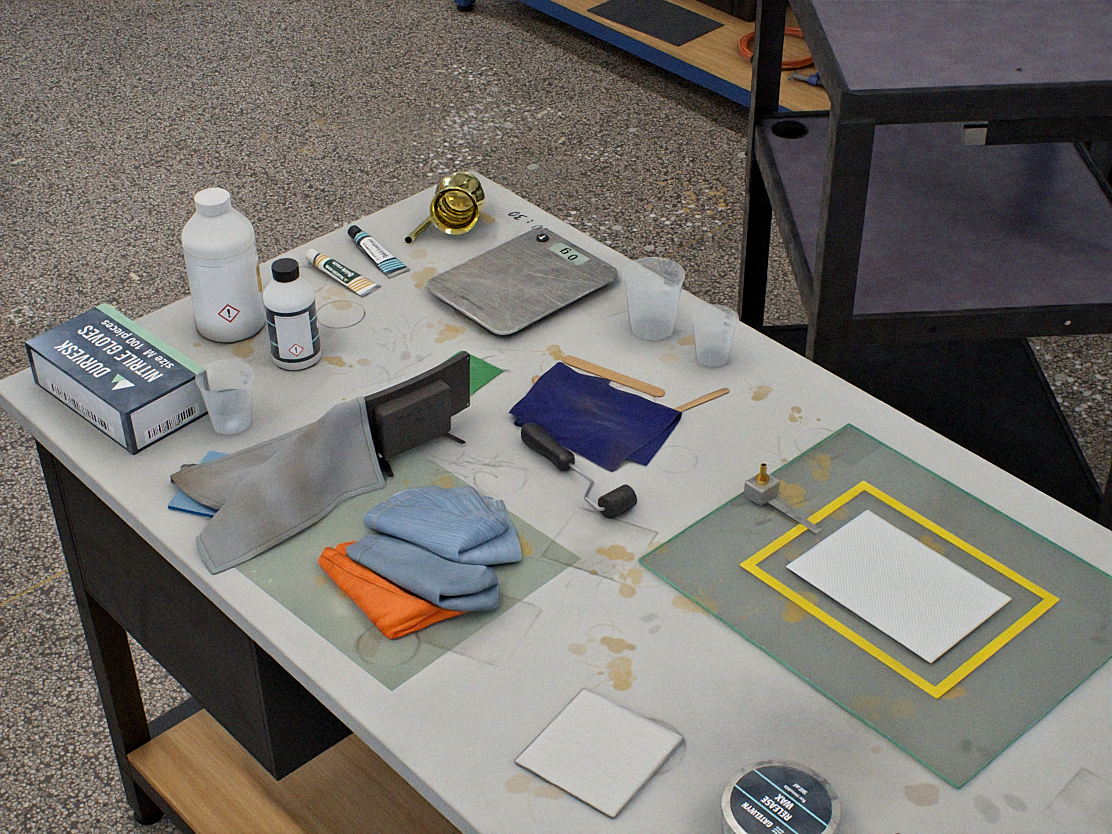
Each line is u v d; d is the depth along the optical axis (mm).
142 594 2184
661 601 1859
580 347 2234
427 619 1824
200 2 5116
